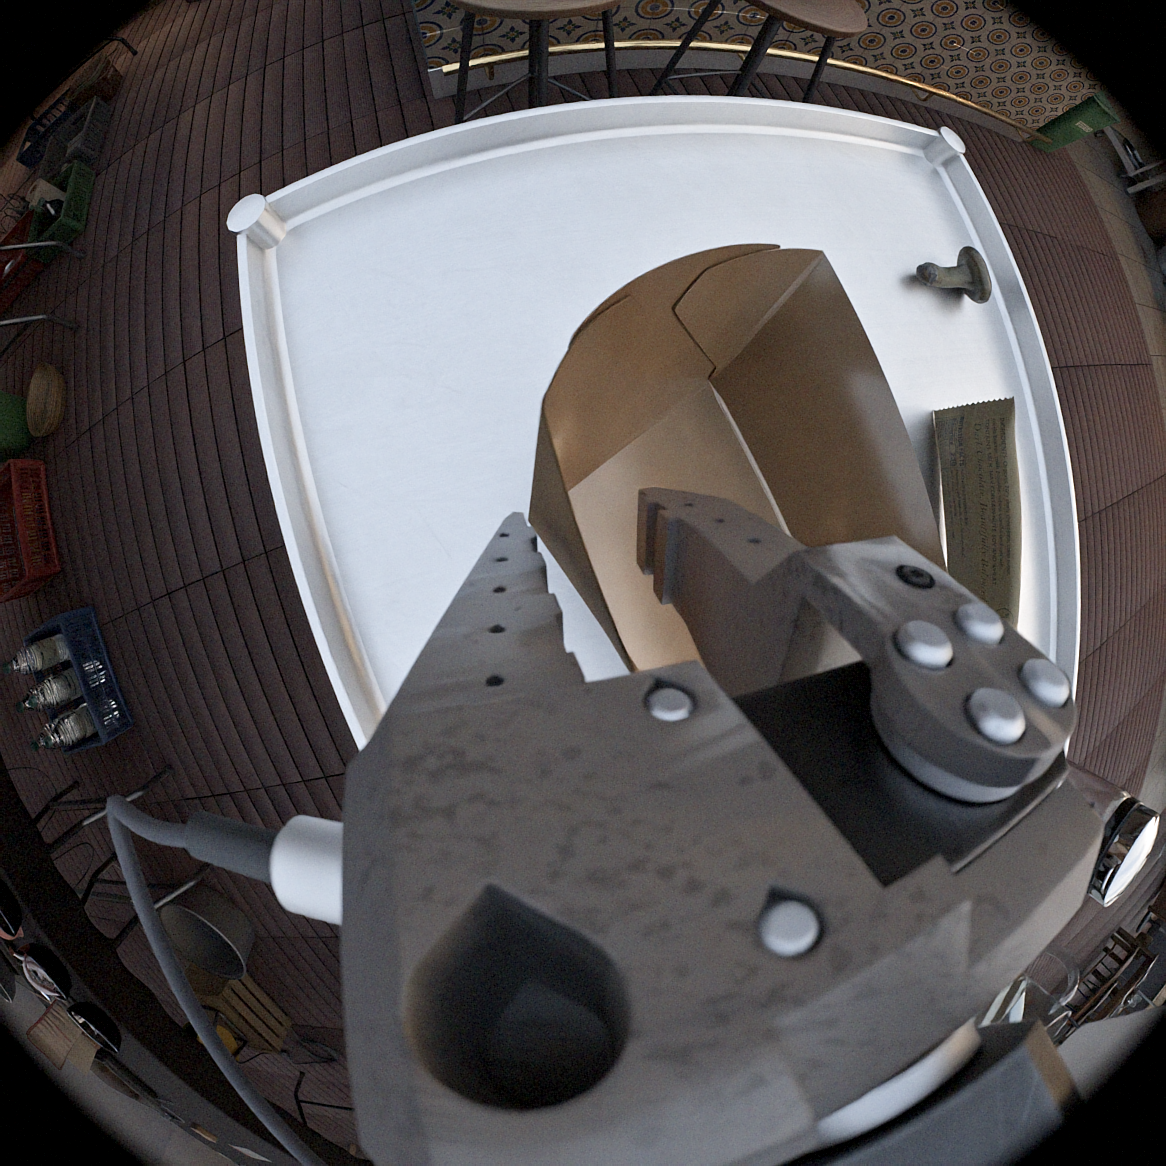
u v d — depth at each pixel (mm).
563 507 74
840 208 215
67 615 918
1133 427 1231
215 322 976
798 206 214
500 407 222
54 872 537
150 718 1112
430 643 58
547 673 53
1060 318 1135
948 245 221
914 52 682
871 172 211
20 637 1025
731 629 74
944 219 218
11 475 798
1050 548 257
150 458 1012
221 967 1128
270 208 174
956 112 948
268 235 185
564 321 218
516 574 74
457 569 231
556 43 790
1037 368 222
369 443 220
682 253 216
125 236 871
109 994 488
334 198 193
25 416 889
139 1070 500
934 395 236
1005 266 209
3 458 852
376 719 234
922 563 51
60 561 1014
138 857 1177
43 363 823
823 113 183
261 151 898
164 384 985
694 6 658
